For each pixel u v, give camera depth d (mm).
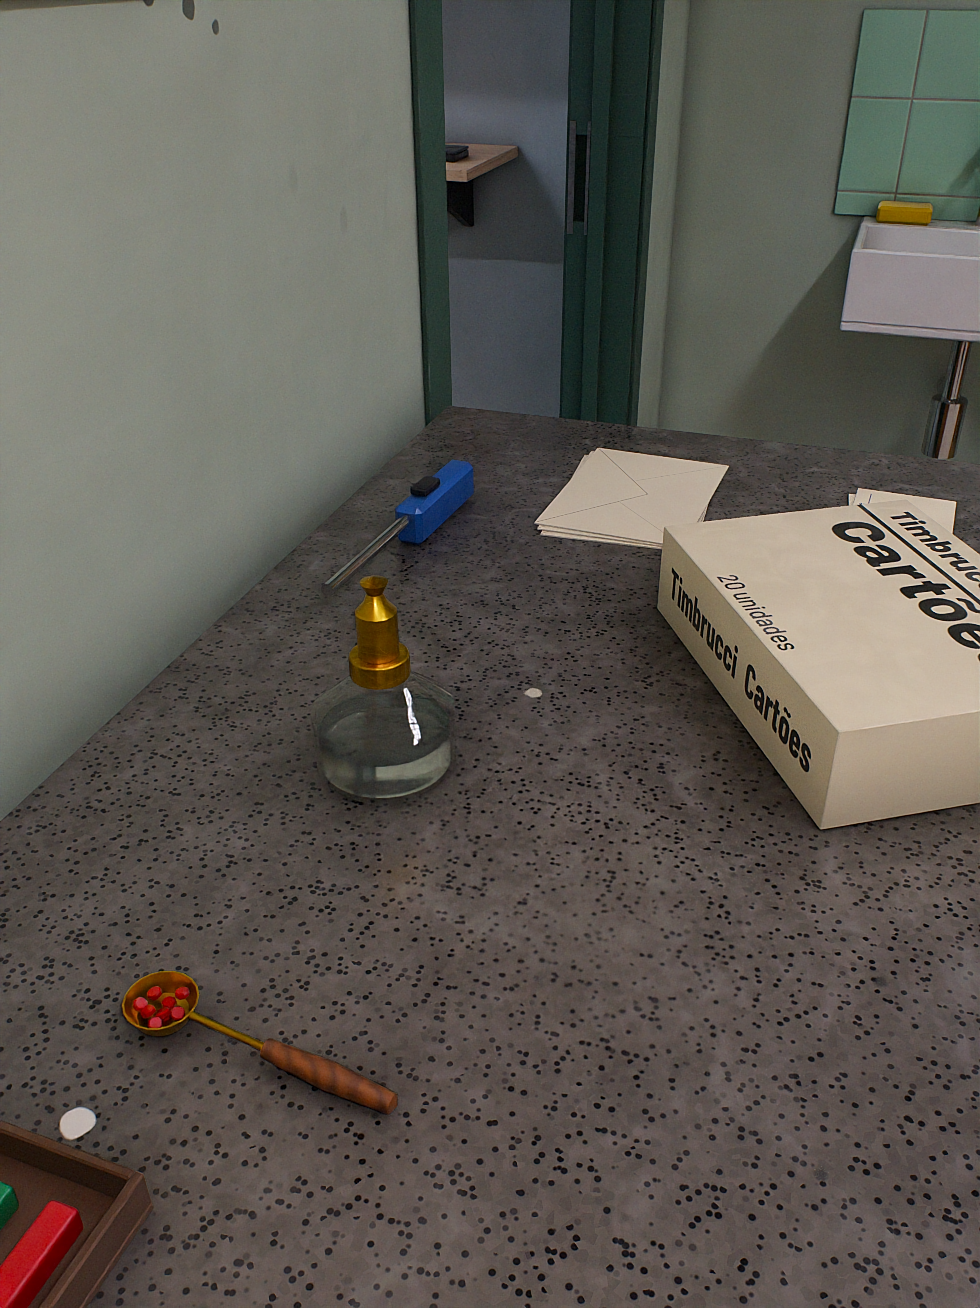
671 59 1884
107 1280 372
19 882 532
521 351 2377
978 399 2138
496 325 2366
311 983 479
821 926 505
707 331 2234
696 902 518
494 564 803
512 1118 423
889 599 632
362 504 891
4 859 545
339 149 838
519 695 662
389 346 985
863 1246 381
